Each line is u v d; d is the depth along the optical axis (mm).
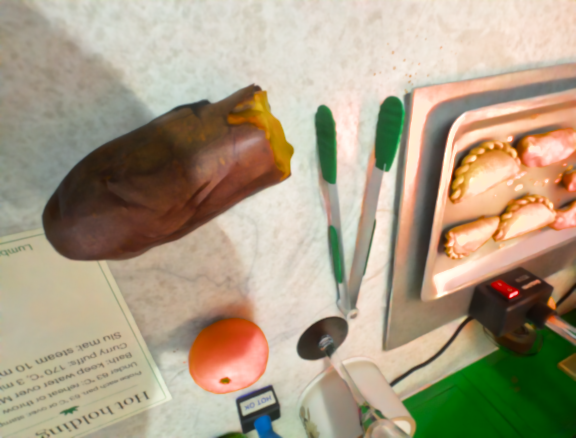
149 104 196
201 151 172
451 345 518
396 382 486
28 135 179
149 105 196
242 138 173
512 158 311
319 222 292
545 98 292
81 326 242
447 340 504
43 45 165
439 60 265
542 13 287
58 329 236
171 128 175
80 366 258
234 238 263
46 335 234
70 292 227
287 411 411
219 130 174
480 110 266
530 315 419
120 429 308
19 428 261
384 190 306
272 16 201
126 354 270
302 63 222
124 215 161
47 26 162
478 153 298
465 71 281
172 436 343
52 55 168
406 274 361
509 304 403
